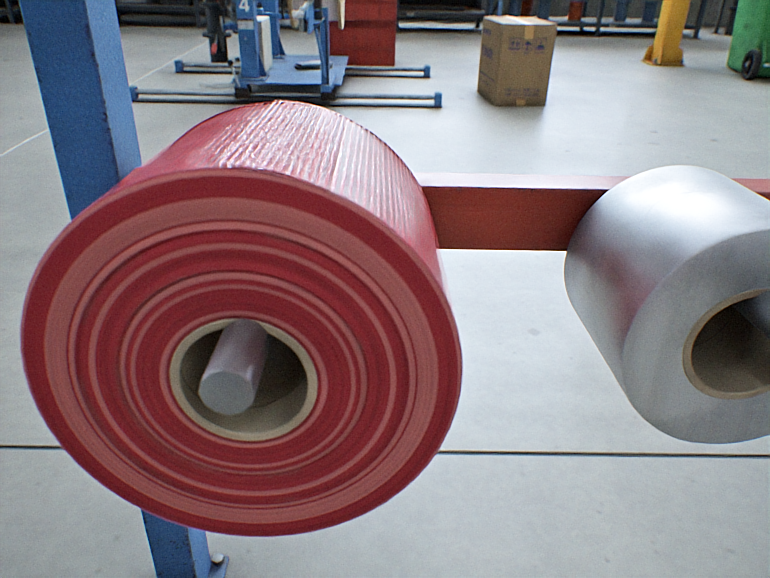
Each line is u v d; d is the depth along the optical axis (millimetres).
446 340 355
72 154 513
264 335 345
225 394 308
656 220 441
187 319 348
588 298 484
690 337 412
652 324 407
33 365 361
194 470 398
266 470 397
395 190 412
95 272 336
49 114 498
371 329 352
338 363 361
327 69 3056
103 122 501
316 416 378
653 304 401
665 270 397
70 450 389
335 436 385
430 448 390
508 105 3435
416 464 396
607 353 453
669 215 436
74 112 497
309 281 339
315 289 340
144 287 340
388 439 387
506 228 547
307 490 405
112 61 508
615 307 433
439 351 358
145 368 362
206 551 824
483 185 533
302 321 349
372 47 4365
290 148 358
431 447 389
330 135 427
